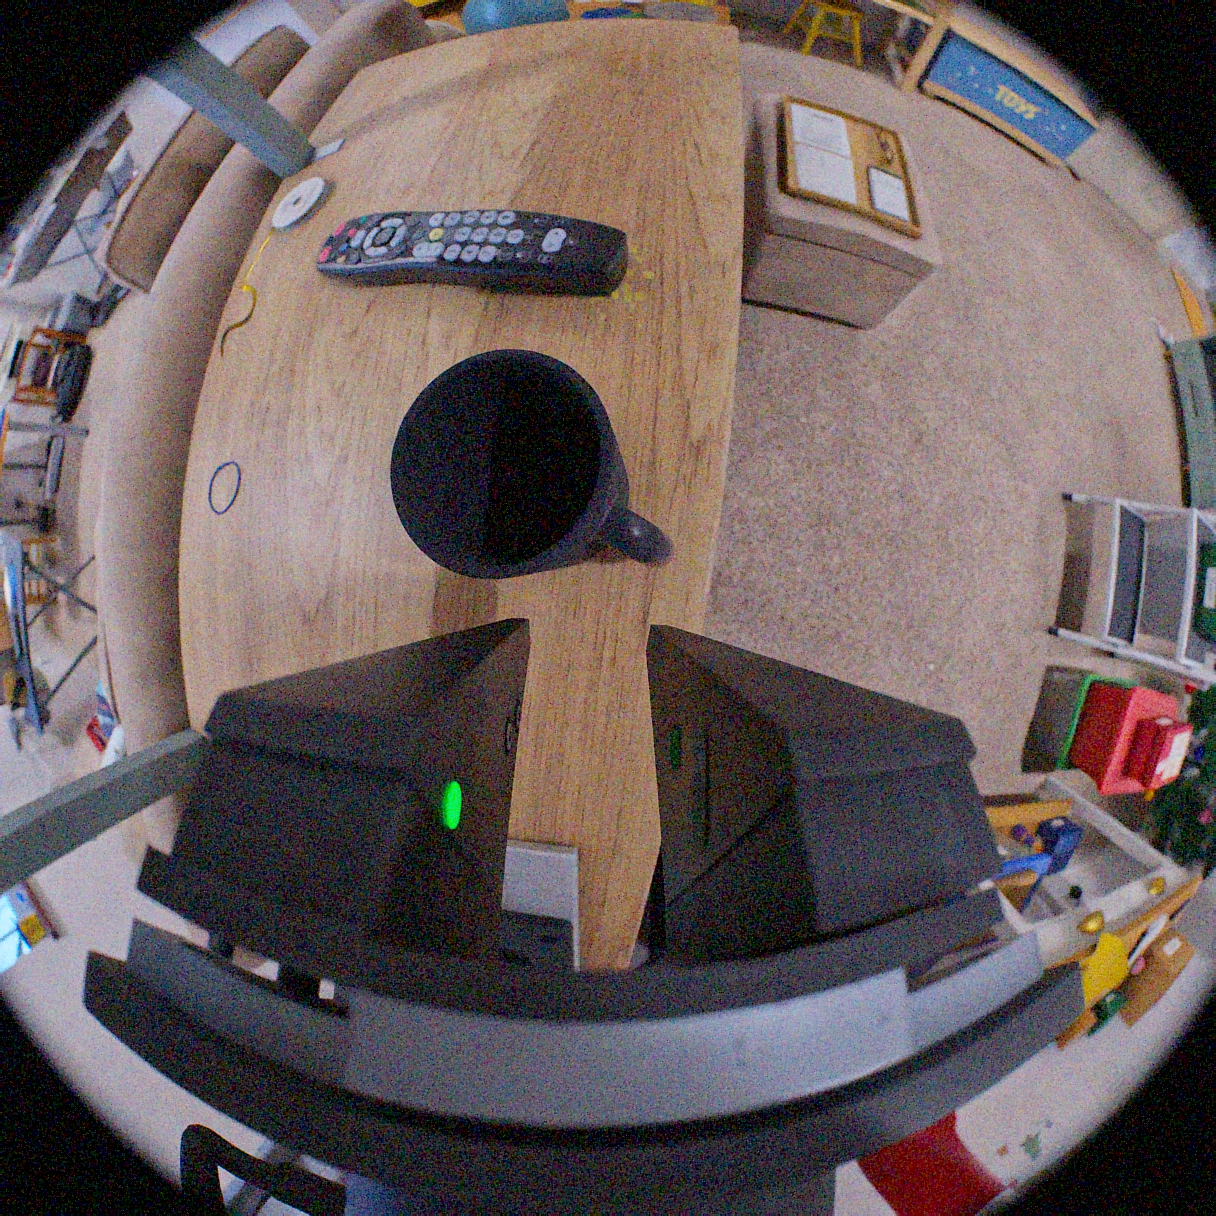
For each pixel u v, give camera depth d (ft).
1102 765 1.931
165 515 0.890
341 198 0.724
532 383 0.538
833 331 2.817
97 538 0.992
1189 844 1.292
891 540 3.011
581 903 0.911
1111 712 1.969
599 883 0.897
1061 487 2.698
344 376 0.796
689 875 0.222
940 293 2.599
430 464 0.562
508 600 0.826
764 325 2.878
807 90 2.231
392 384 0.790
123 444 0.731
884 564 3.043
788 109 1.451
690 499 0.770
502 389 0.553
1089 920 1.042
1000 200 2.157
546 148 0.671
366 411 0.803
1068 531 2.746
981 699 3.080
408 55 0.591
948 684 3.102
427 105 0.651
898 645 3.112
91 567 4.066
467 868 0.183
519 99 0.639
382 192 0.716
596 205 0.693
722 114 0.608
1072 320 2.317
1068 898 2.294
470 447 0.657
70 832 0.424
